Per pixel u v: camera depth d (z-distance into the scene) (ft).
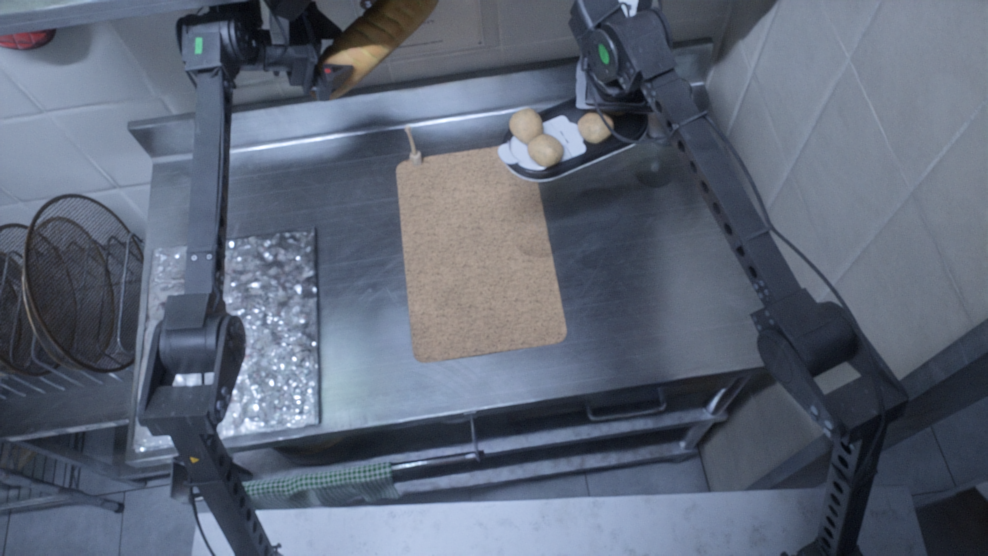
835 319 2.438
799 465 4.263
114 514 6.613
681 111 2.654
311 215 4.429
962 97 2.423
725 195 2.583
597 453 6.066
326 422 3.847
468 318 4.059
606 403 4.263
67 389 5.067
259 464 5.090
